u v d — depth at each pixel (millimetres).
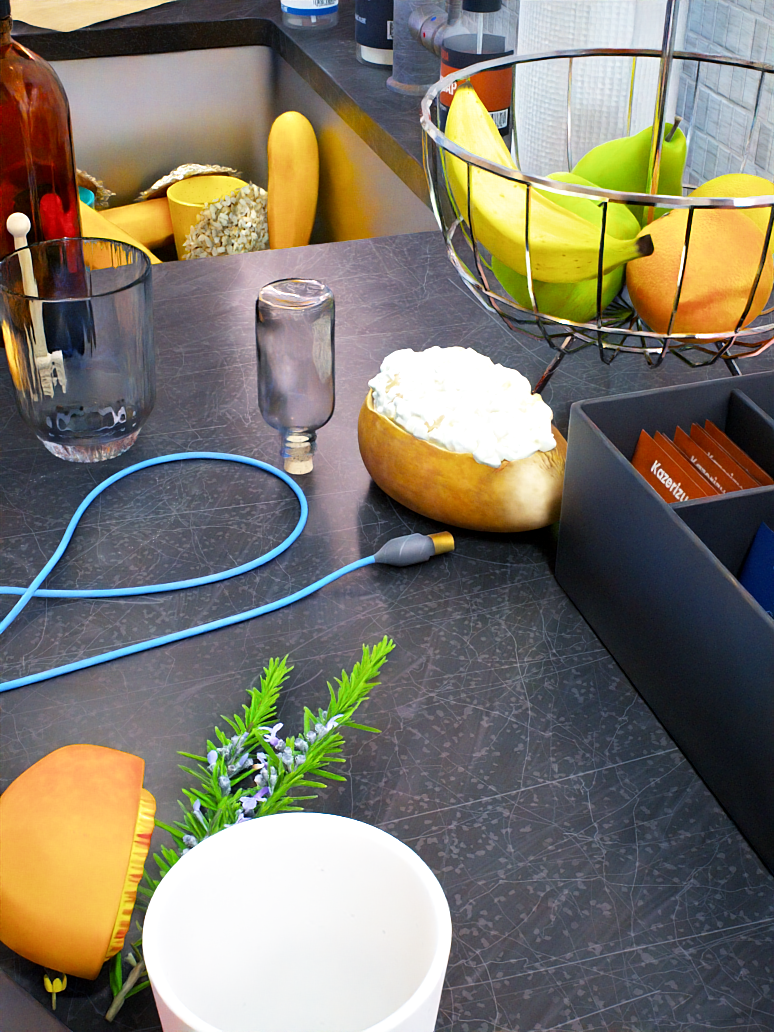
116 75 1523
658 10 947
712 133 1037
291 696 605
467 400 691
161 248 1586
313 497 736
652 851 534
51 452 770
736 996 479
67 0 1571
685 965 490
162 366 855
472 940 498
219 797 537
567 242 702
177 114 1564
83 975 458
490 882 520
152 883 495
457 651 632
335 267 980
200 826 522
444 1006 475
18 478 747
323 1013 436
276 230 1439
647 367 862
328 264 984
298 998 433
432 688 611
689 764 573
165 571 680
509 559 692
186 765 569
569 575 659
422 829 542
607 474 602
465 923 504
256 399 822
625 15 938
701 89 1041
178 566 683
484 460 673
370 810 550
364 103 1285
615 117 976
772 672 500
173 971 387
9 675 614
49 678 613
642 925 504
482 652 632
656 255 736
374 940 414
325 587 671
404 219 1219
